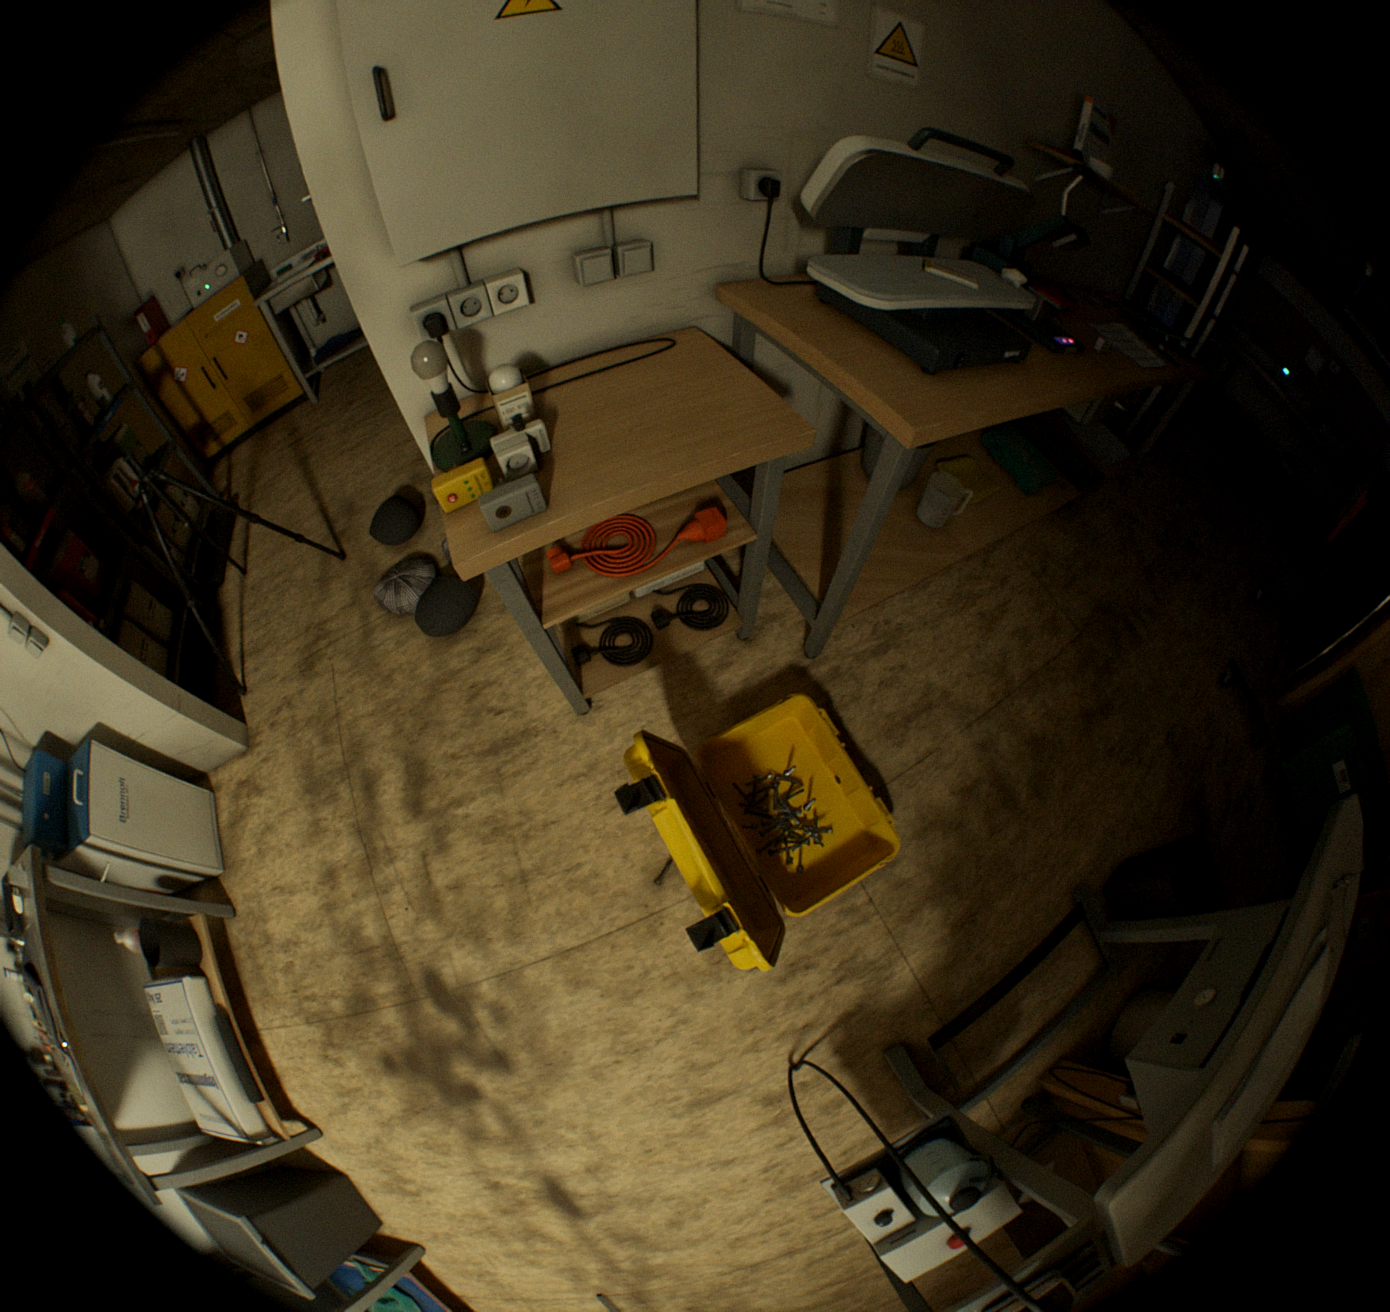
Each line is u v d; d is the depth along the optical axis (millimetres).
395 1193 566
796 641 1449
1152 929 723
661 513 1034
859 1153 737
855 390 687
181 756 1052
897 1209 367
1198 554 1685
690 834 764
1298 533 1964
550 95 342
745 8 288
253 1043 749
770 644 1445
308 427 2155
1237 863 953
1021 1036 855
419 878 1116
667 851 1175
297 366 2006
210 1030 573
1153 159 541
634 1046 929
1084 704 1327
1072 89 368
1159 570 1614
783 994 993
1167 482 1951
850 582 1061
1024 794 1204
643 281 804
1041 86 397
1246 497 2043
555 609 924
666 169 522
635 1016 970
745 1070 895
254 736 1284
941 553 1361
